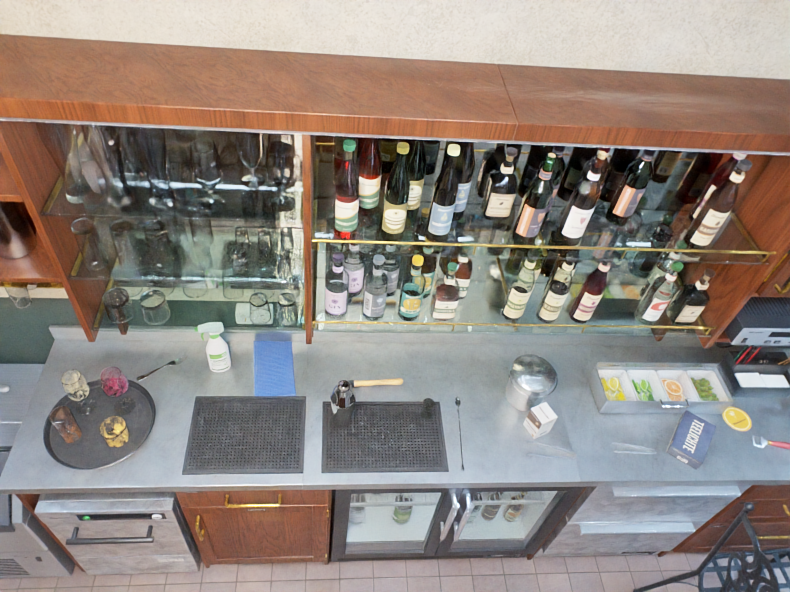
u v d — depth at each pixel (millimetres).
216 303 2232
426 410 2161
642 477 2132
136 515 2129
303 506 2167
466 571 2739
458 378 2348
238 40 1504
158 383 2219
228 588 2607
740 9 1512
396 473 2062
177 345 2339
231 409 2165
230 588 2608
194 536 2323
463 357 2419
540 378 2161
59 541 2339
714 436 2272
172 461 2023
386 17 1480
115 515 2119
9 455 1990
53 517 2107
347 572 2692
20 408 2193
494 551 2628
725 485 2216
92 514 2103
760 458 2225
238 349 2351
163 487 1966
